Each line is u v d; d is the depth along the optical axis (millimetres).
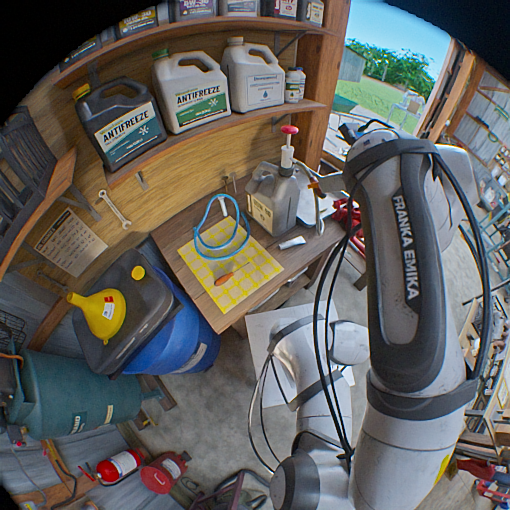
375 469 117
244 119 413
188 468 1136
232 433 1259
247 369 1414
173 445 1194
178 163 589
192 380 1372
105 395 711
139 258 614
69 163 186
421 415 104
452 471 887
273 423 1294
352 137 239
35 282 399
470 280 1733
